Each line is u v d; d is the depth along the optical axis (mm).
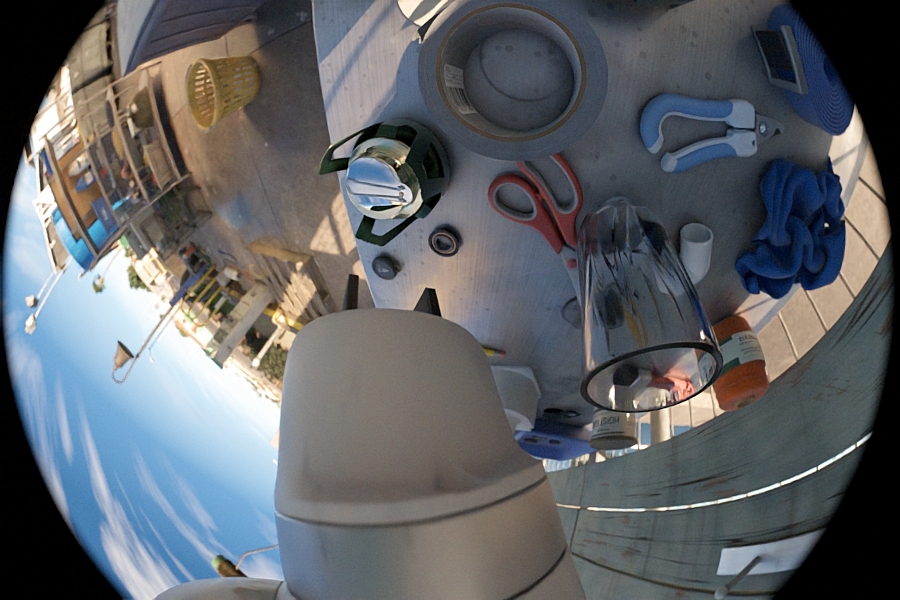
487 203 219
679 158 115
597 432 383
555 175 179
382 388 54
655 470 311
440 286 323
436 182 177
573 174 165
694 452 234
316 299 2191
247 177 1494
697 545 105
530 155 128
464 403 60
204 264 3207
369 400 51
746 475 103
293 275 2026
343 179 246
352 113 187
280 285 2362
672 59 74
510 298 297
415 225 264
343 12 111
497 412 67
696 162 107
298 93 929
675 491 227
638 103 112
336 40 133
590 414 477
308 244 1849
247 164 1392
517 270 264
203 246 2957
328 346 59
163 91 861
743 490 93
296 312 2672
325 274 2081
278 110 1021
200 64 522
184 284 2933
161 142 1158
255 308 2603
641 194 158
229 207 1872
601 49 72
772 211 79
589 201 183
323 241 1757
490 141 131
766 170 75
